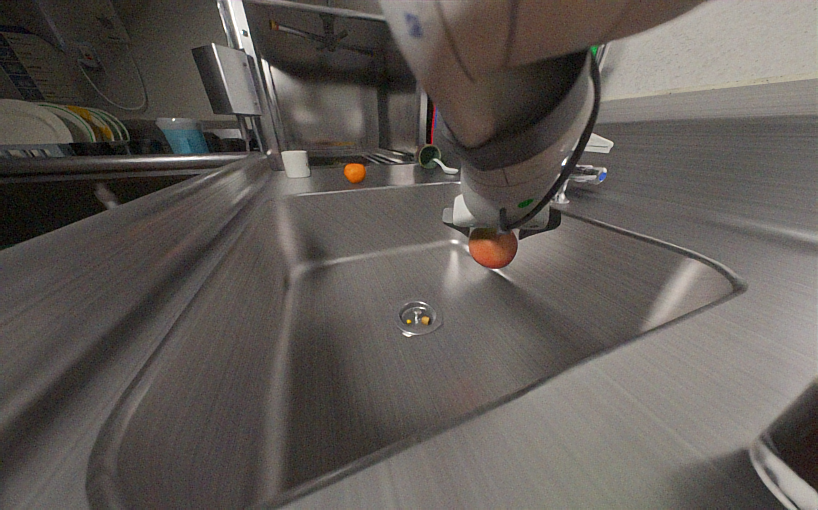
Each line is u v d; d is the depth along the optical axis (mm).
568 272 422
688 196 371
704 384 130
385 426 293
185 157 750
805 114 275
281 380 339
